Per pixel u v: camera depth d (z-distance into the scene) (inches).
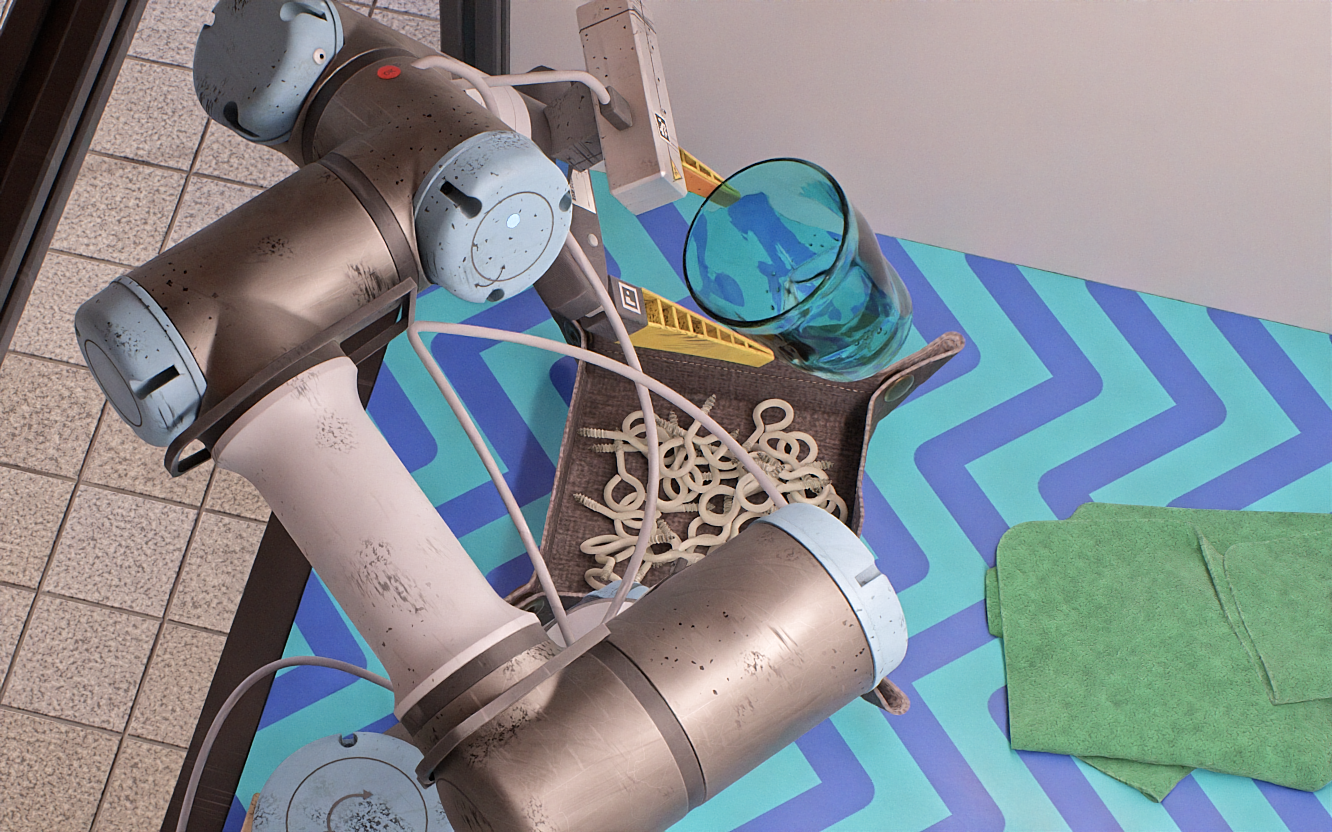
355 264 46.49
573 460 66.15
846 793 62.74
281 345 45.84
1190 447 66.13
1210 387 66.77
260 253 46.15
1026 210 66.45
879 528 65.39
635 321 54.31
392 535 45.58
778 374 65.53
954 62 62.90
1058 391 66.78
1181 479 65.79
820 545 45.97
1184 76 61.37
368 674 57.01
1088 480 65.81
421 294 68.12
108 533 101.66
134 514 101.96
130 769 97.93
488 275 47.16
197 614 100.31
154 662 99.56
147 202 107.35
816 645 45.59
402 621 45.47
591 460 66.15
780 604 45.55
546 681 45.16
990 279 68.06
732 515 64.77
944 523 65.41
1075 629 63.88
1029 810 62.51
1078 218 66.20
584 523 65.48
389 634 45.62
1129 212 65.55
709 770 45.38
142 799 97.47
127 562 101.17
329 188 46.64
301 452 45.80
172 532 101.64
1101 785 62.72
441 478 66.08
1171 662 63.12
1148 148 63.57
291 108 48.62
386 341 48.54
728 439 50.60
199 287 45.89
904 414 66.59
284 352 45.81
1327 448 66.06
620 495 65.76
